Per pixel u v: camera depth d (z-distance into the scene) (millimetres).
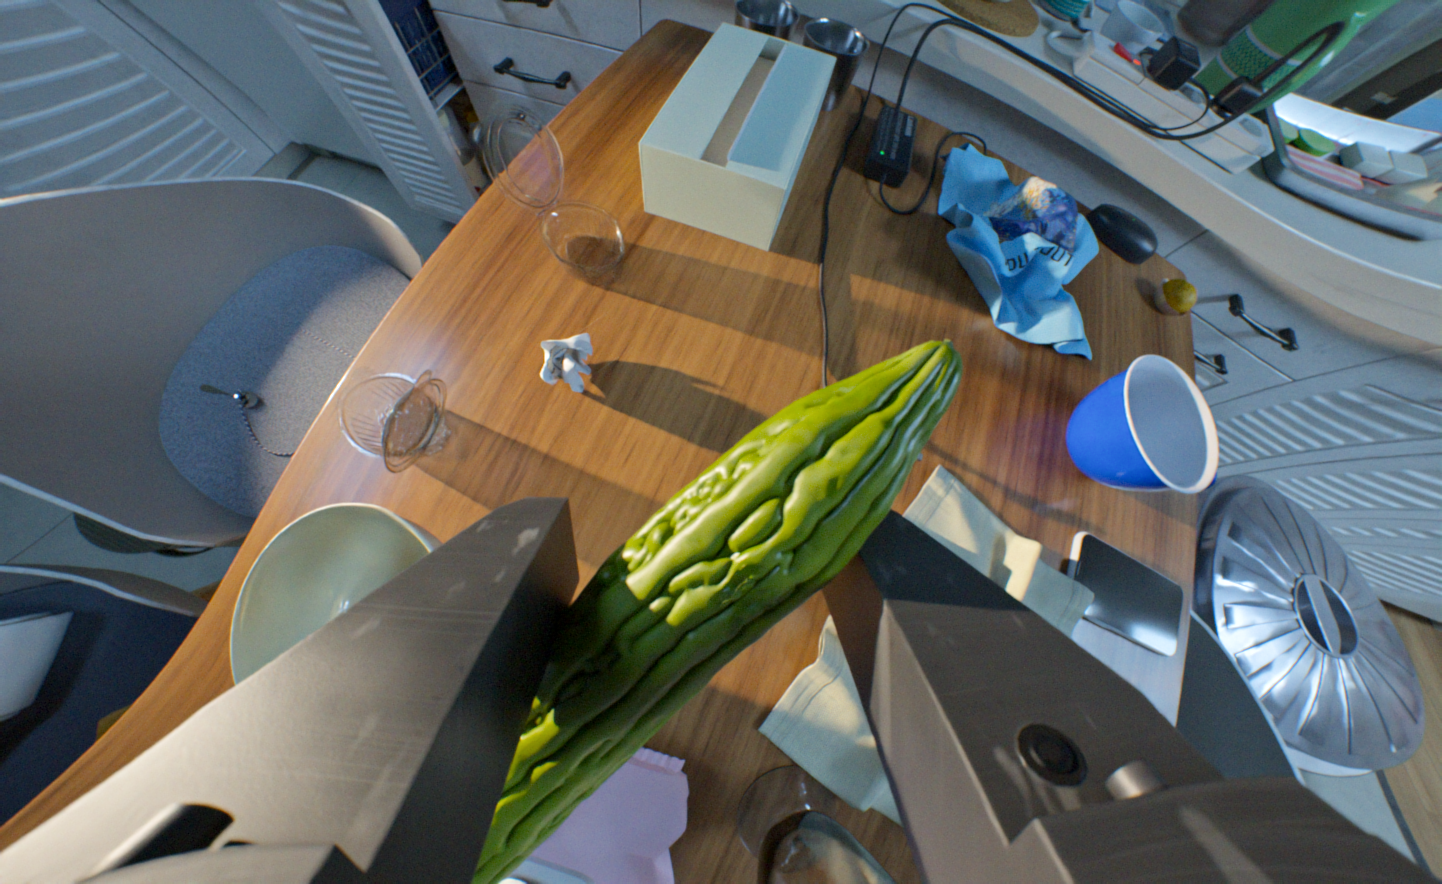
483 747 52
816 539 70
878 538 86
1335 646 500
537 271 344
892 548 83
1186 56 350
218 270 516
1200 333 610
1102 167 473
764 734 268
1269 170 426
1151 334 426
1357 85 466
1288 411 651
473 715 51
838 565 74
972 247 376
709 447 321
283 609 211
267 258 558
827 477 68
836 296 374
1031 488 347
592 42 579
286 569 211
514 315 330
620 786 223
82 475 396
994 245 352
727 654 78
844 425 70
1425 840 1026
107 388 445
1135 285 445
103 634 400
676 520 81
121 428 446
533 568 74
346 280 567
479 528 81
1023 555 311
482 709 53
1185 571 347
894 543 84
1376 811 1029
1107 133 420
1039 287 362
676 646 75
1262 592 521
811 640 292
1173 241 506
